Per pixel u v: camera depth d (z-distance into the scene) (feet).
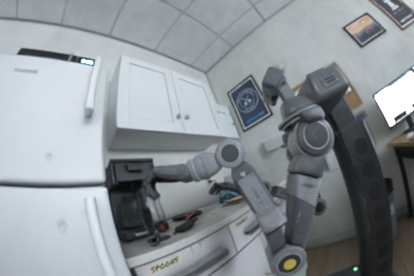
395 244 1.141
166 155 3.832
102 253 0.512
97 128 0.997
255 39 5.682
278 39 4.957
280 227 0.893
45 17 1.820
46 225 0.435
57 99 0.787
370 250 0.769
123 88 2.603
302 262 0.750
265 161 5.259
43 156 0.593
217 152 1.071
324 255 2.821
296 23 4.369
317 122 0.938
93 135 0.951
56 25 2.349
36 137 0.582
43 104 0.677
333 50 3.547
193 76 6.690
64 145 0.746
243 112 5.992
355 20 2.694
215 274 1.179
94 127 0.980
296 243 0.825
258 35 5.575
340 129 1.283
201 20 4.747
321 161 0.907
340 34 3.263
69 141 0.786
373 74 2.664
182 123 3.363
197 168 1.076
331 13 3.315
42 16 1.709
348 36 3.068
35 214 0.406
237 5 4.406
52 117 0.722
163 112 3.140
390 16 1.598
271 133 5.169
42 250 0.328
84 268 0.469
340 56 3.404
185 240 1.172
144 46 5.021
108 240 0.695
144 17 3.892
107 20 3.357
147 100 2.962
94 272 0.499
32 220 0.371
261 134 5.438
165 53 5.711
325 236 3.392
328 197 3.607
